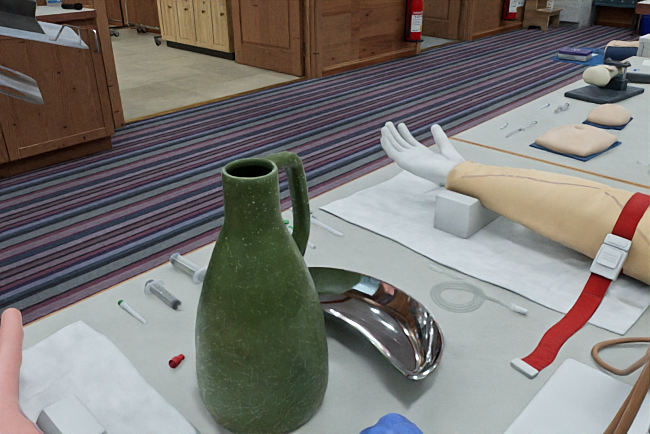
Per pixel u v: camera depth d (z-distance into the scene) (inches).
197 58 231.65
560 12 300.65
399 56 229.93
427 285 30.21
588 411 21.09
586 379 22.60
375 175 43.83
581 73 204.96
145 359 25.06
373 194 40.38
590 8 303.31
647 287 29.71
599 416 20.87
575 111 59.14
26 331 26.84
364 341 26.11
